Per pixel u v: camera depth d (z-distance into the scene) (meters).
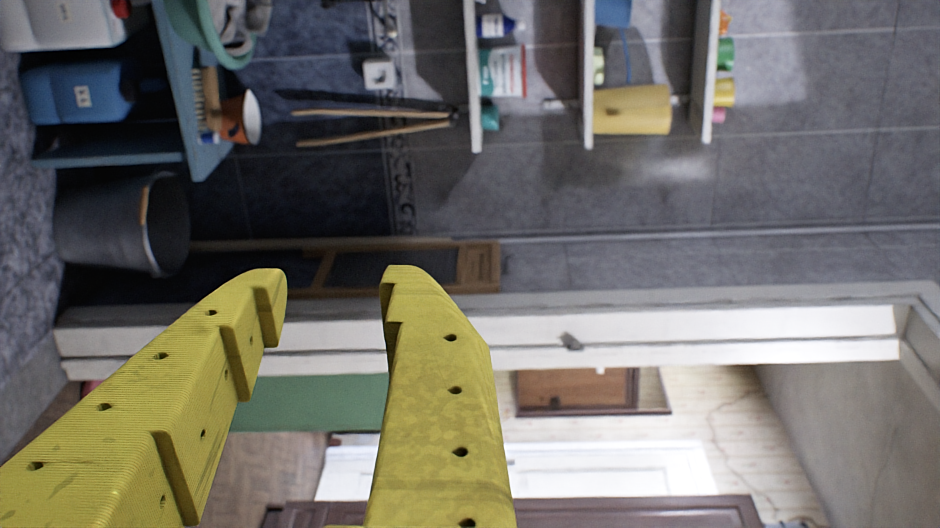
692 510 3.368
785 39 1.989
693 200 2.187
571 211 2.216
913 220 2.189
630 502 3.419
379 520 0.079
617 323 1.899
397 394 0.095
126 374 0.099
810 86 2.038
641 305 1.905
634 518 3.338
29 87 1.865
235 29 1.809
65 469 0.086
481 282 2.021
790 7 1.955
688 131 2.103
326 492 4.357
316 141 2.107
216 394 0.106
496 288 1.973
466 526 0.080
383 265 2.126
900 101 2.046
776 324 1.884
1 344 1.775
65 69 1.860
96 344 1.982
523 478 4.388
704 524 3.287
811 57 2.006
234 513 3.151
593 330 1.910
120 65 1.905
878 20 1.961
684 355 1.932
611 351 1.922
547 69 2.045
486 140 2.134
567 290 1.996
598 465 4.426
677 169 2.150
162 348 0.103
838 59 2.006
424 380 0.097
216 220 2.268
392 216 2.243
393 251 2.194
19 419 1.829
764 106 2.065
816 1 1.946
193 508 0.098
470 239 2.265
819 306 1.862
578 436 4.650
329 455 4.616
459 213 2.231
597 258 2.140
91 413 0.093
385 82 2.030
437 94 2.084
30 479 0.084
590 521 3.337
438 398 0.094
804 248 2.125
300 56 2.054
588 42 1.848
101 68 1.853
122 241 1.958
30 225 1.895
